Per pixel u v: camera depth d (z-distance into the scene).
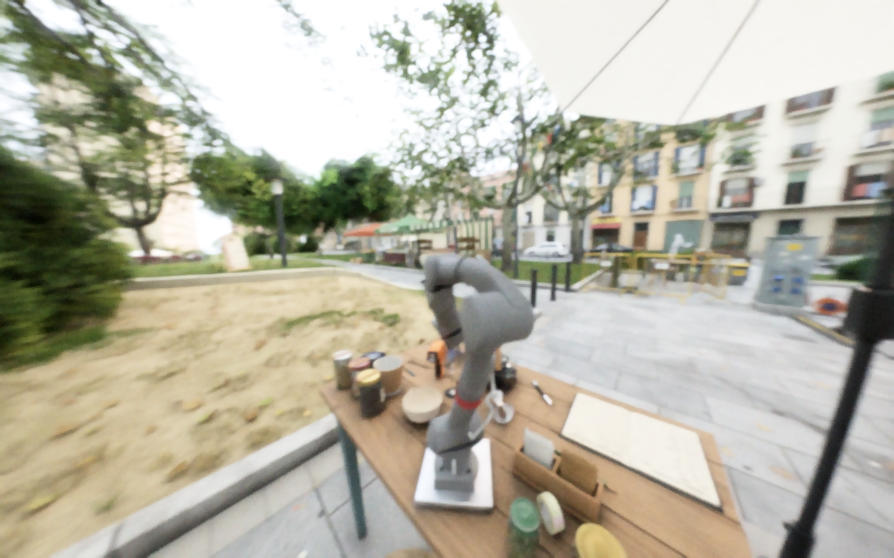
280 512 0.968
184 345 1.988
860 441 1.194
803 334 2.694
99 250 2.494
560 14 0.795
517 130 6.533
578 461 0.385
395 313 3.188
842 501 0.914
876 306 0.477
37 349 1.736
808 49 0.854
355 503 0.850
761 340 2.582
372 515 0.970
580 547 0.274
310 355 2.082
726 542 0.335
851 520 0.844
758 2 0.783
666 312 3.812
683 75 1.057
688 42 0.928
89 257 2.218
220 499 0.956
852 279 5.717
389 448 0.545
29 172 1.857
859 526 0.823
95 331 2.120
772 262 3.584
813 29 0.802
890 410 1.401
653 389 1.798
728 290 5.406
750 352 2.309
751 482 1.030
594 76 1.094
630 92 1.154
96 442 1.072
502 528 0.376
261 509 0.975
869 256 4.294
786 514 0.888
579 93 1.172
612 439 0.541
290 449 1.182
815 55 0.863
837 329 0.577
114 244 2.579
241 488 1.013
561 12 0.789
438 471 0.445
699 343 2.583
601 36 0.901
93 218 2.373
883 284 0.475
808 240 3.295
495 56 4.037
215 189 11.009
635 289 5.700
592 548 0.272
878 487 0.954
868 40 0.780
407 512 0.411
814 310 3.439
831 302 3.269
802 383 1.748
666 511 0.386
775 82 0.985
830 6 0.739
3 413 1.164
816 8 0.754
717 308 3.941
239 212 17.199
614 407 0.652
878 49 0.791
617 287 5.736
